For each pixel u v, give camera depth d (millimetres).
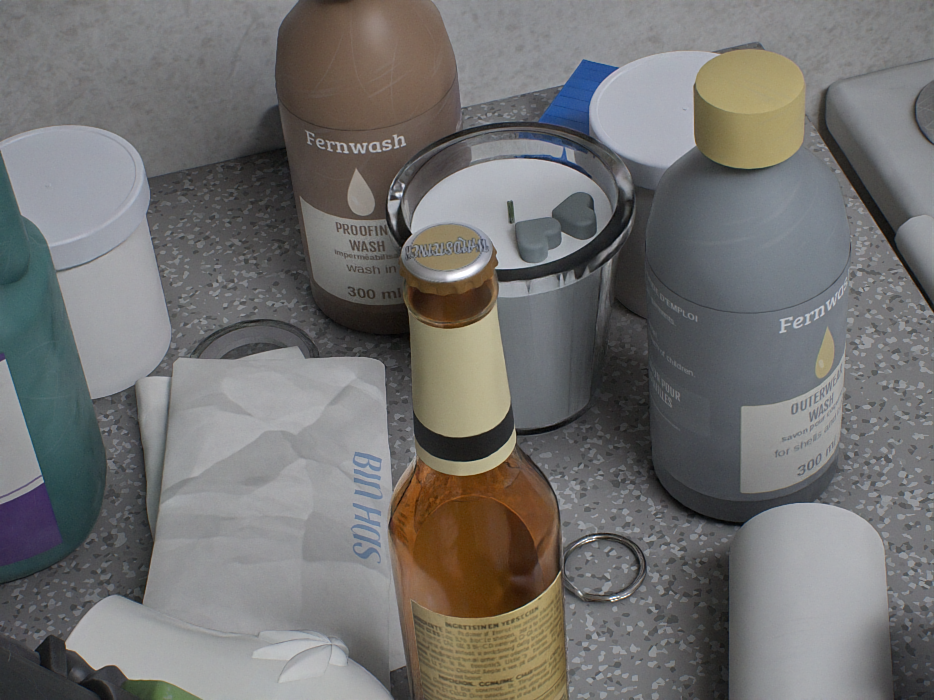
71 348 767
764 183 687
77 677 398
